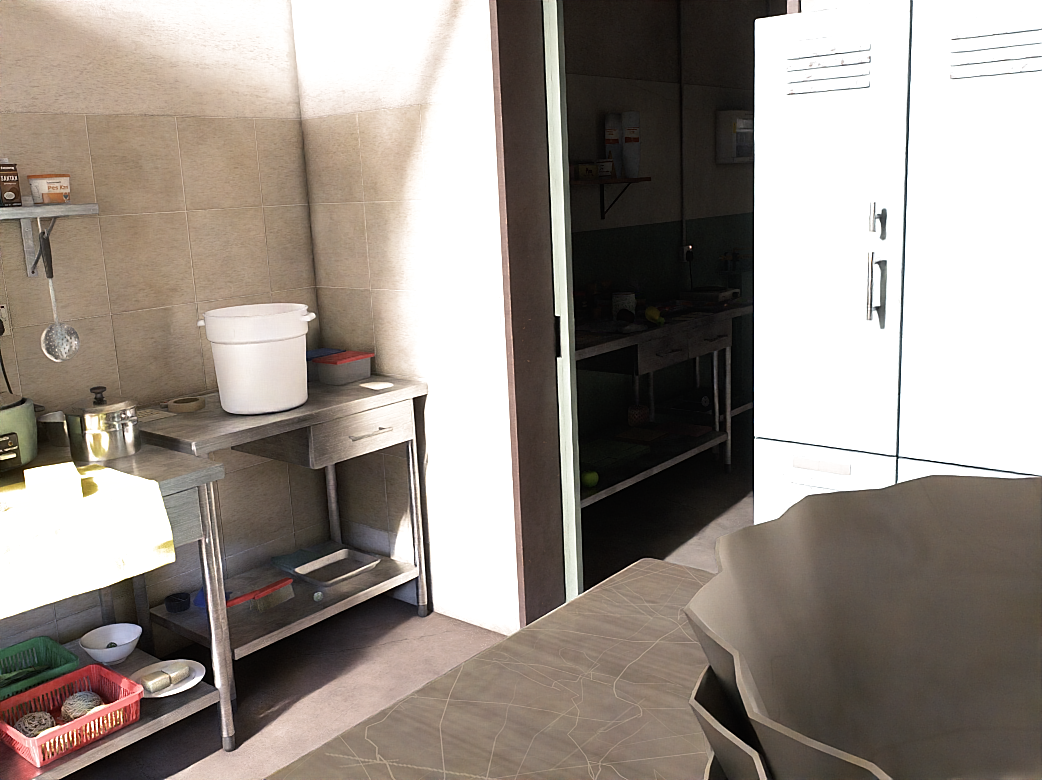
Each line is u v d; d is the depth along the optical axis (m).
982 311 1.778
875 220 1.836
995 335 1.771
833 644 0.098
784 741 0.061
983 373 1.796
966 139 1.742
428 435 3.396
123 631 2.909
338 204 3.474
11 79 2.754
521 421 3.134
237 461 3.446
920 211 1.815
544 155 3.099
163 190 3.135
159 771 2.633
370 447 3.184
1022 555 0.104
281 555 3.558
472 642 3.294
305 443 3.028
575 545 3.347
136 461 2.620
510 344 3.069
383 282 3.400
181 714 2.570
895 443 1.925
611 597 0.194
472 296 3.146
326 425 3.034
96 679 2.642
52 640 2.798
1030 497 0.105
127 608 3.173
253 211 3.401
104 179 2.982
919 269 1.835
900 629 0.102
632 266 5.259
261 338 2.898
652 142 5.298
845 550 0.102
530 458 3.188
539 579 3.286
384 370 3.480
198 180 3.227
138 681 2.682
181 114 3.164
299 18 3.435
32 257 2.834
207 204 3.261
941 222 1.795
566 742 0.145
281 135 3.461
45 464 2.632
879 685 0.100
